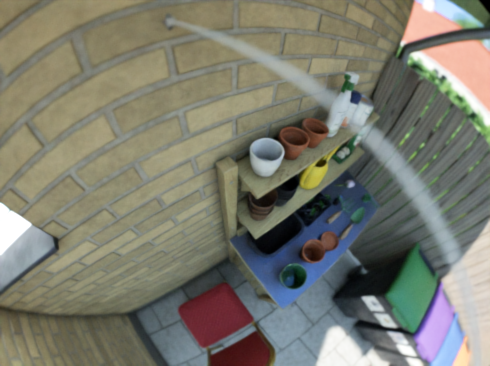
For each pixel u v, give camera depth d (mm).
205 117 348
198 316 1027
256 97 384
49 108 138
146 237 540
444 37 238
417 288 647
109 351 657
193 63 241
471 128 326
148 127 288
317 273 846
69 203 266
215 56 251
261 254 811
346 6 251
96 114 205
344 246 922
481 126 1025
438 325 454
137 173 345
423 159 681
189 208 578
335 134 622
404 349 613
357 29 334
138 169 342
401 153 809
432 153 611
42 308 368
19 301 243
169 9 148
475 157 352
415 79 507
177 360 1114
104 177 293
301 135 513
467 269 455
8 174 125
